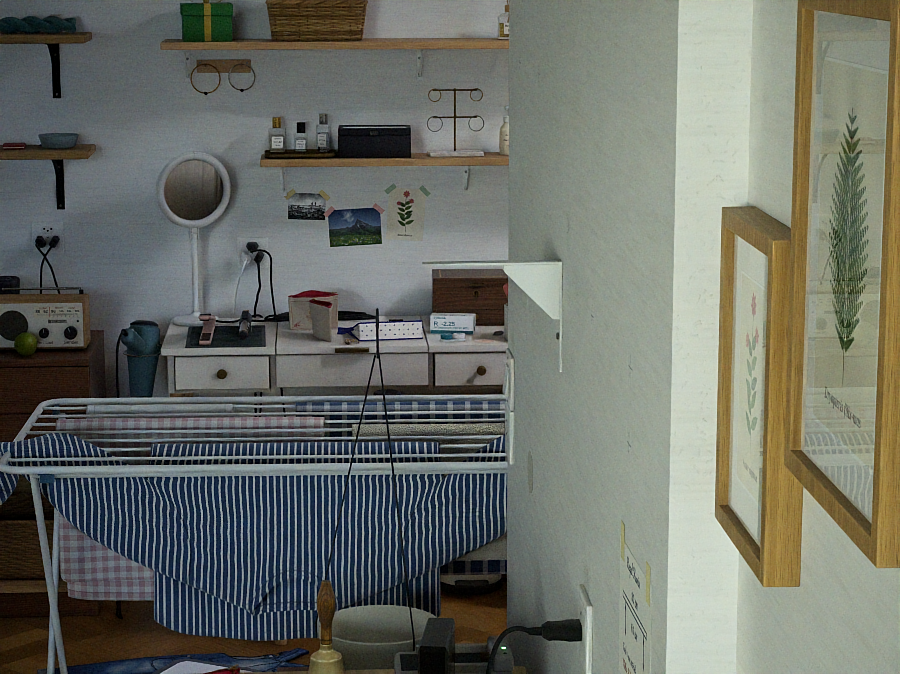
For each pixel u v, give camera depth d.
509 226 3.489
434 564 3.785
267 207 6.001
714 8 1.856
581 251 2.551
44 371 5.582
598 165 2.389
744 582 1.925
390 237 6.039
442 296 5.871
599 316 2.396
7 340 5.663
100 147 5.938
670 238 1.911
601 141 2.361
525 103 3.201
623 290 2.207
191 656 5.420
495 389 6.144
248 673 3.030
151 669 5.332
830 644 1.604
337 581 3.777
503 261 2.748
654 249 2.002
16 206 5.953
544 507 3.005
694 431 1.926
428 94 5.880
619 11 2.210
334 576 3.776
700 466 1.932
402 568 3.777
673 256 1.897
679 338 1.909
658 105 1.968
